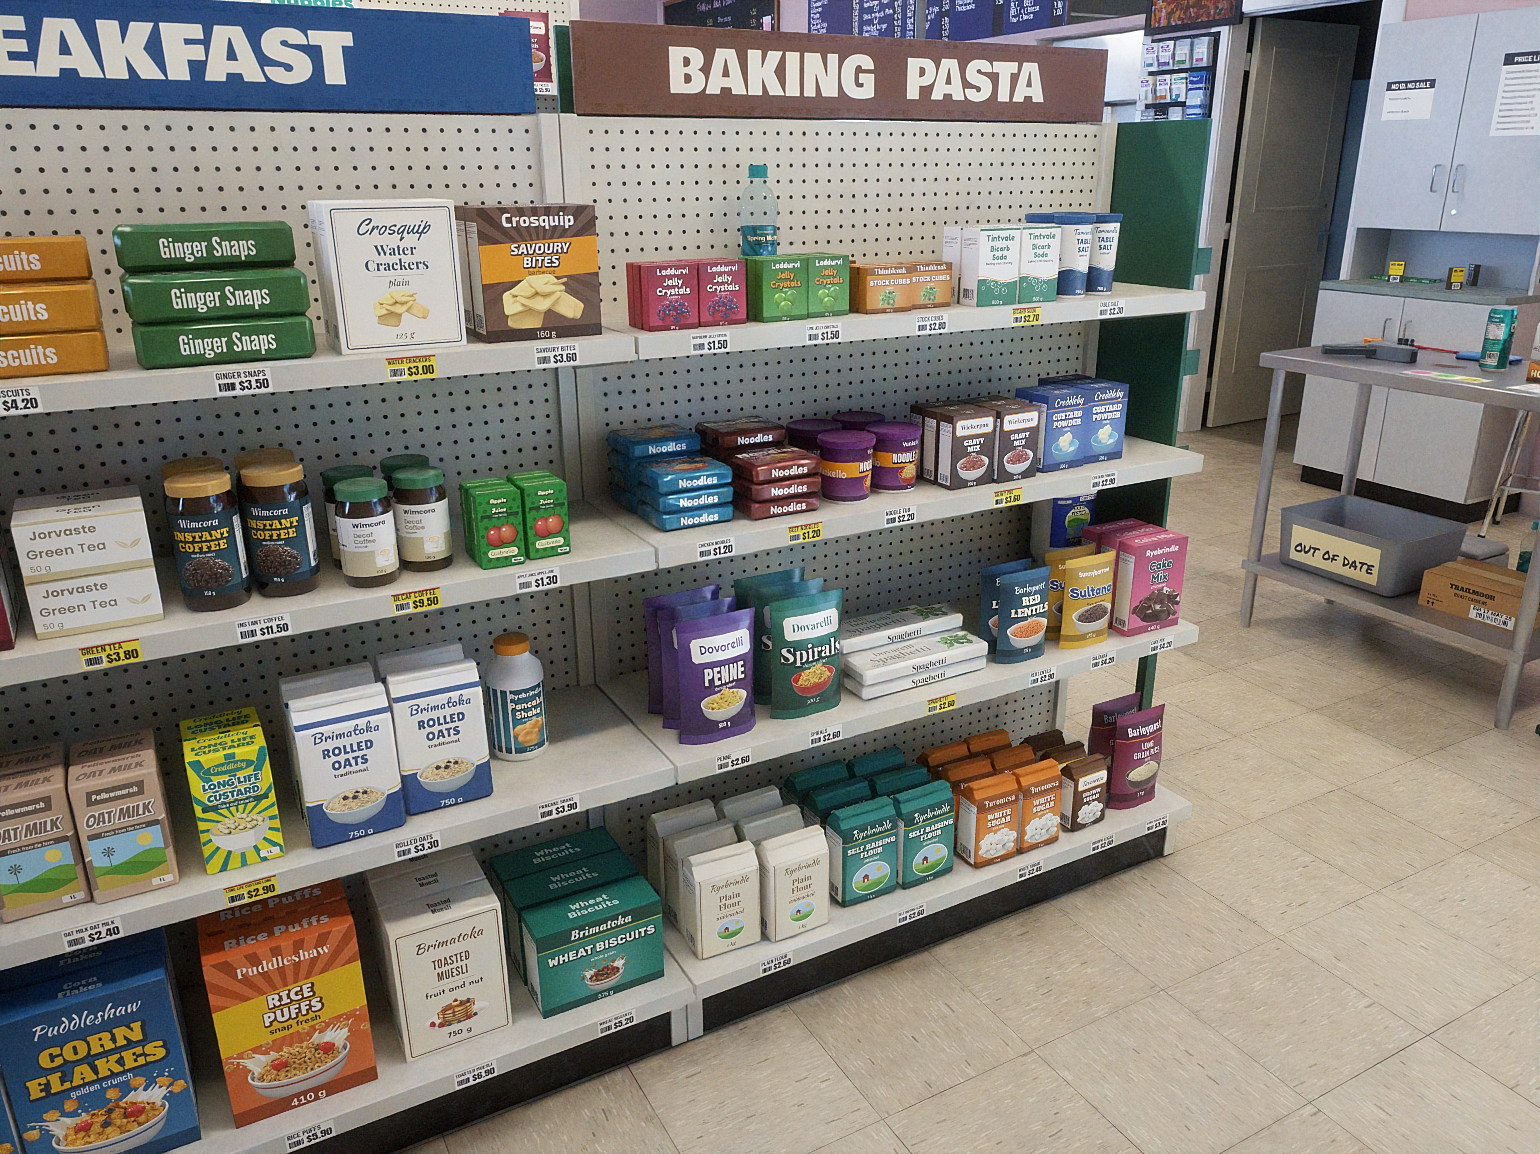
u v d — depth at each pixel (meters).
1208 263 2.172
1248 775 2.760
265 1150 1.566
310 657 1.798
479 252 1.514
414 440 1.778
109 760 1.440
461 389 1.790
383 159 1.641
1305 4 5.274
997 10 7.006
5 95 1.410
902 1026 1.962
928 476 2.009
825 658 1.897
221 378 1.371
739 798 2.060
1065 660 2.126
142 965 1.496
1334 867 2.397
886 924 2.033
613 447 1.858
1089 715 3.066
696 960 1.914
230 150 1.546
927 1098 1.810
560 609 1.984
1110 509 2.445
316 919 1.585
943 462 1.966
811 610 1.871
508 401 1.832
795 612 1.859
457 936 1.675
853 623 2.081
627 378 1.919
